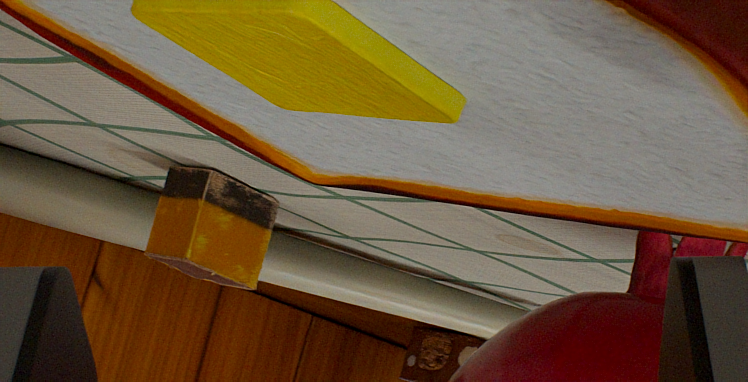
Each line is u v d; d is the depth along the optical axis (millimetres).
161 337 631
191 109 238
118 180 476
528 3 153
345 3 169
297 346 669
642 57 159
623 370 265
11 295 142
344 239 458
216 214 411
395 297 470
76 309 151
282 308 665
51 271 145
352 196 397
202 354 642
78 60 338
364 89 189
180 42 191
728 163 187
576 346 274
